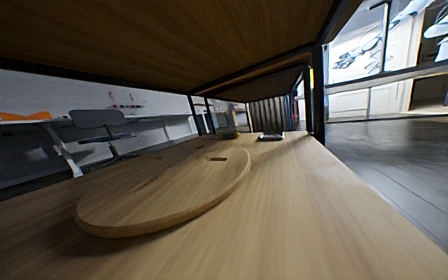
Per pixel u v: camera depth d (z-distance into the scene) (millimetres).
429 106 1973
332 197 100
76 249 87
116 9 159
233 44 274
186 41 241
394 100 1777
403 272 53
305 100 481
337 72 2028
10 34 172
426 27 2676
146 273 66
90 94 1479
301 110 2689
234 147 267
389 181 425
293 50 331
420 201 332
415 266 54
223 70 417
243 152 223
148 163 241
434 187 372
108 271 70
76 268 74
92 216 106
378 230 71
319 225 79
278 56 355
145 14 171
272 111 1621
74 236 99
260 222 87
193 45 257
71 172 1136
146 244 83
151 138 2105
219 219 95
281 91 1117
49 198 172
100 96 1559
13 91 1052
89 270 72
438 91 2880
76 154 1334
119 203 119
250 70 414
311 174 138
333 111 2218
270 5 186
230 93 854
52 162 1193
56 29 175
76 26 174
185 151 297
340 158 646
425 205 319
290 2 186
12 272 77
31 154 1098
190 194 117
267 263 63
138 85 410
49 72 252
